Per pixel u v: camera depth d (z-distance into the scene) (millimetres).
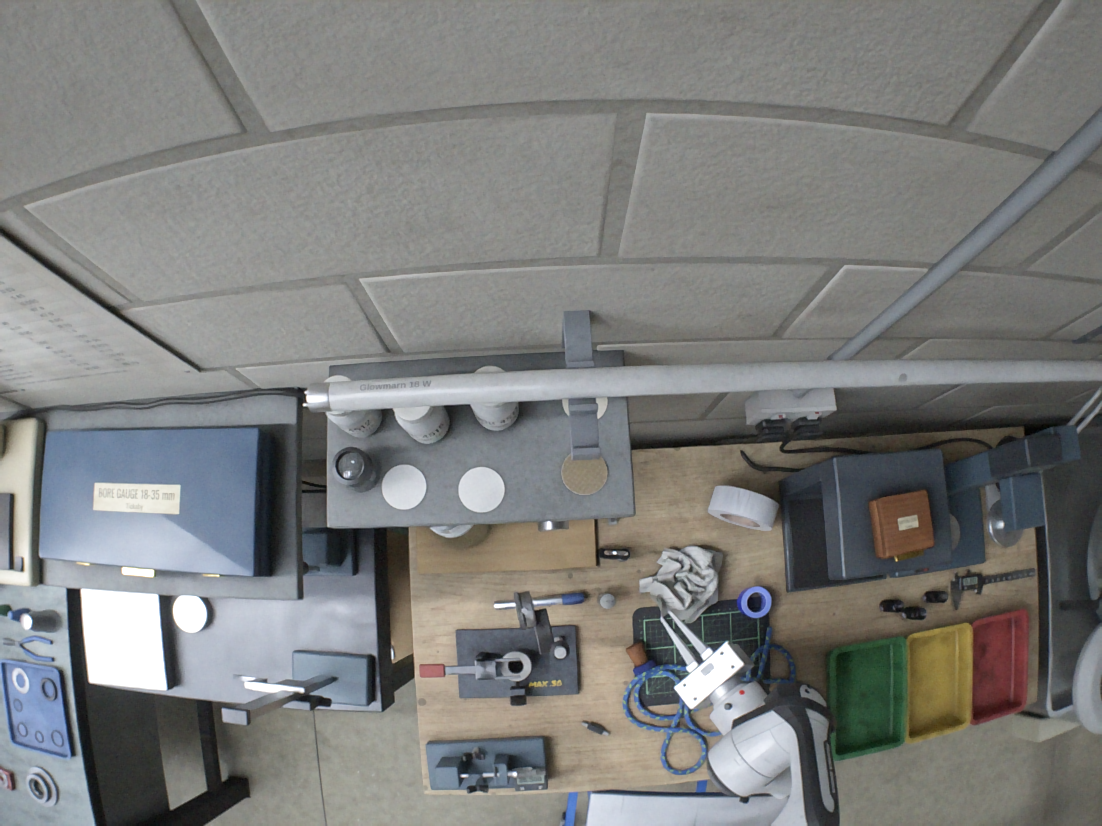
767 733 784
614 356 749
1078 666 781
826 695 1117
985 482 952
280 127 331
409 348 710
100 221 390
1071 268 508
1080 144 302
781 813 659
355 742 1950
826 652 1134
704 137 367
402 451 731
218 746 1939
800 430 966
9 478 770
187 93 287
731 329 697
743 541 1179
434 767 1078
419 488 721
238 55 268
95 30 223
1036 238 459
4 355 587
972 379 595
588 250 514
